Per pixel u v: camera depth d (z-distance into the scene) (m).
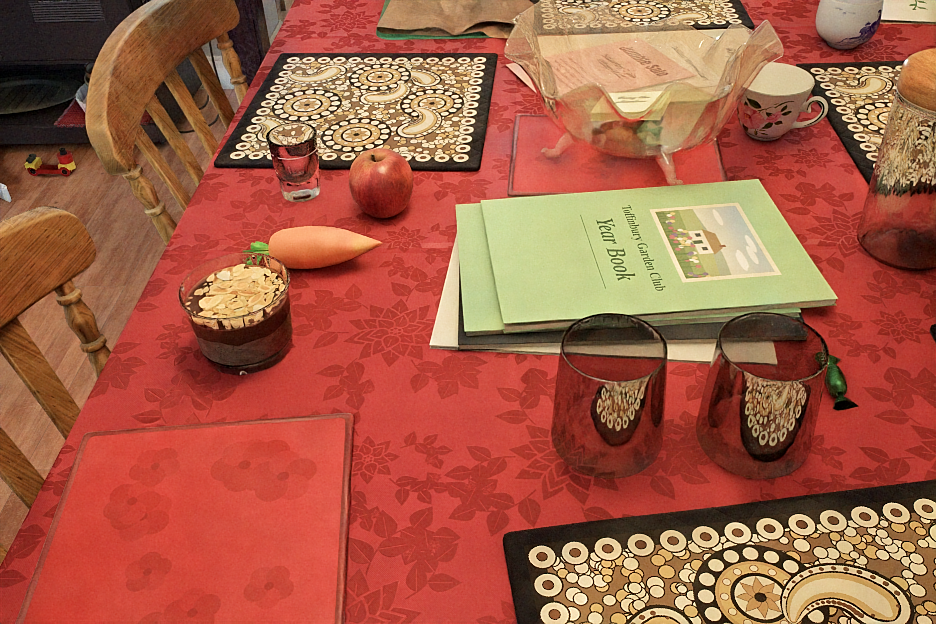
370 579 0.614
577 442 0.664
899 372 0.753
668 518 0.640
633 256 0.862
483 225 0.923
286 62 1.286
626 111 0.981
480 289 0.839
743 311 0.800
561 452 0.686
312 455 0.696
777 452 0.652
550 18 1.380
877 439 0.696
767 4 1.403
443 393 0.753
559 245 0.880
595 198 0.945
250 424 0.724
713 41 1.290
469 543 0.634
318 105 1.175
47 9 2.401
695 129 1.087
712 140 1.064
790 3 1.403
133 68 1.138
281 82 1.234
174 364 0.794
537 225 0.909
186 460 0.697
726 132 1.087
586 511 0.652
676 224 0.902
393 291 0.865
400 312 0.839
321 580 0.608
